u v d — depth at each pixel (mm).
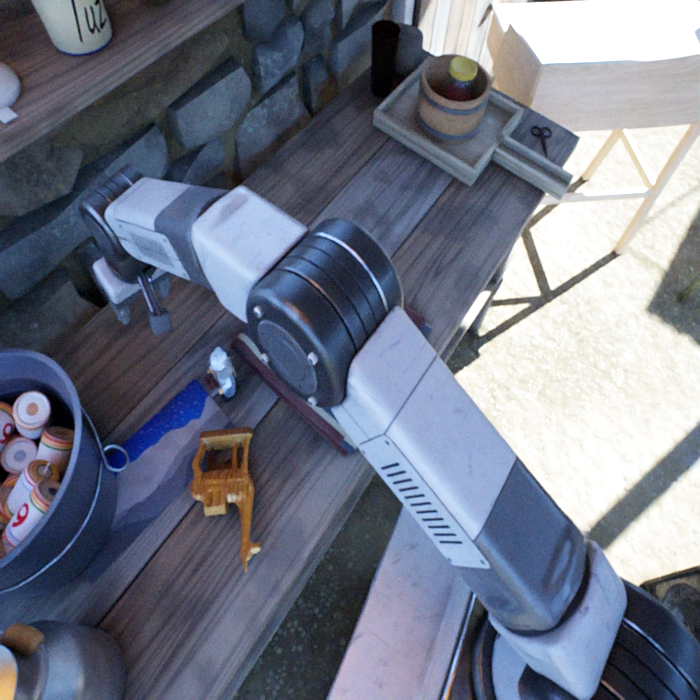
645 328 2091
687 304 2161
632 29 1769
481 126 1350
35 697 569
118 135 993
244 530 805
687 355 2037
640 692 354
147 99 1009
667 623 376
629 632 374
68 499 679
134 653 756
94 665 650
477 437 353
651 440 1854
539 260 2240
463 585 634
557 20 1782
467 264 1143
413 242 1168
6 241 874
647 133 2698
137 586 800
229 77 1119
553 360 1998
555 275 2203
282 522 856
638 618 378
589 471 1787
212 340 1020
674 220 2397
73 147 923
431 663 640
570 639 338
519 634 364
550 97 1570
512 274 2196
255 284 350
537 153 1332
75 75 659
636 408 1913
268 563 825
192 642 767
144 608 786
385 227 1188
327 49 1438
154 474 883
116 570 810
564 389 1938
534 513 355
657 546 1674
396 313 352
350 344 325
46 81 650
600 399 1925
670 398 1940
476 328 2003
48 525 652
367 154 1305
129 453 899
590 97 1589
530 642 356
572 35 1741
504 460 358
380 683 725
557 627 345
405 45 1408
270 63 1214
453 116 1247
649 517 1718
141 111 1007
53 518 657
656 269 2246
